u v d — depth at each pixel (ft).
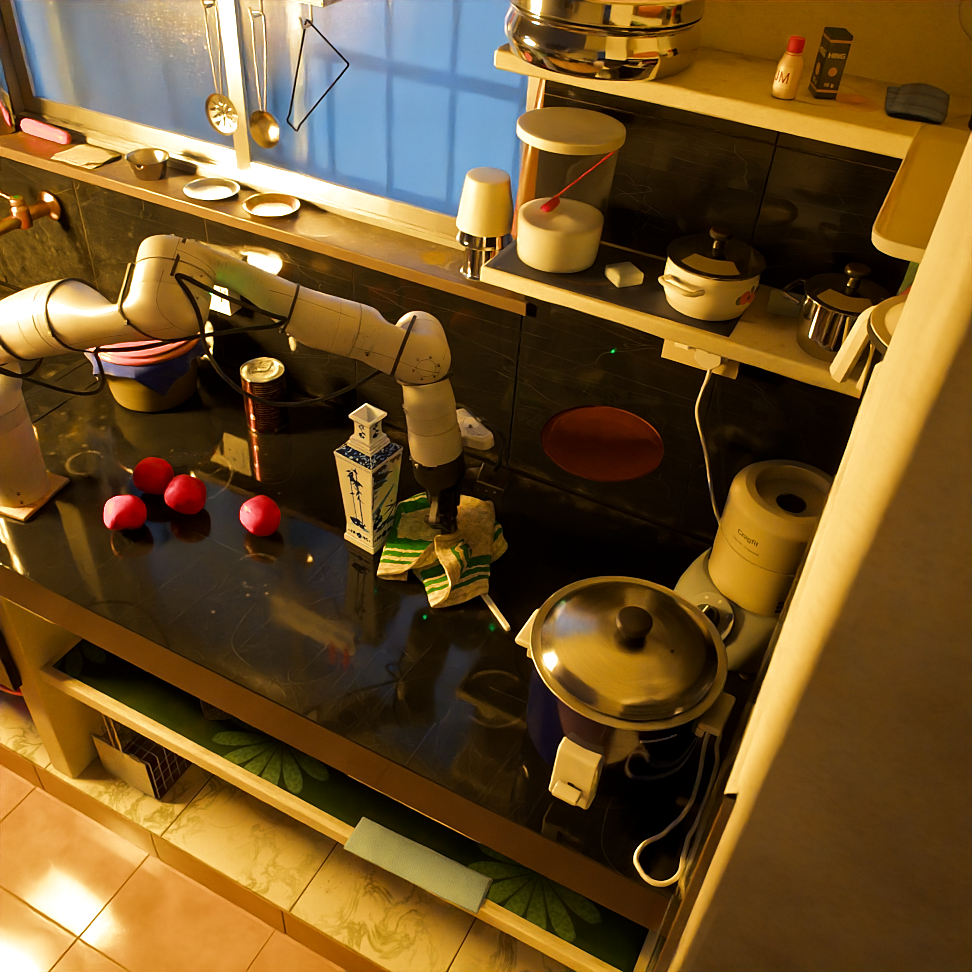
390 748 3.887
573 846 3.598
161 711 5.277
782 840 1.391
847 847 1.332
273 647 4.261
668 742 3.445
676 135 3.850
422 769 3.820
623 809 3.731
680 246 3.776
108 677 5.435
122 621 4.328
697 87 3.218
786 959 1.559
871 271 3.791
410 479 5.224
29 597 4.630
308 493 5.086
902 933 1.382
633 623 3.471
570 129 3.723
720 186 3.884
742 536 4.045
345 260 5.007
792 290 3.988
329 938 5.464
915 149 2.812
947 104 3.182
